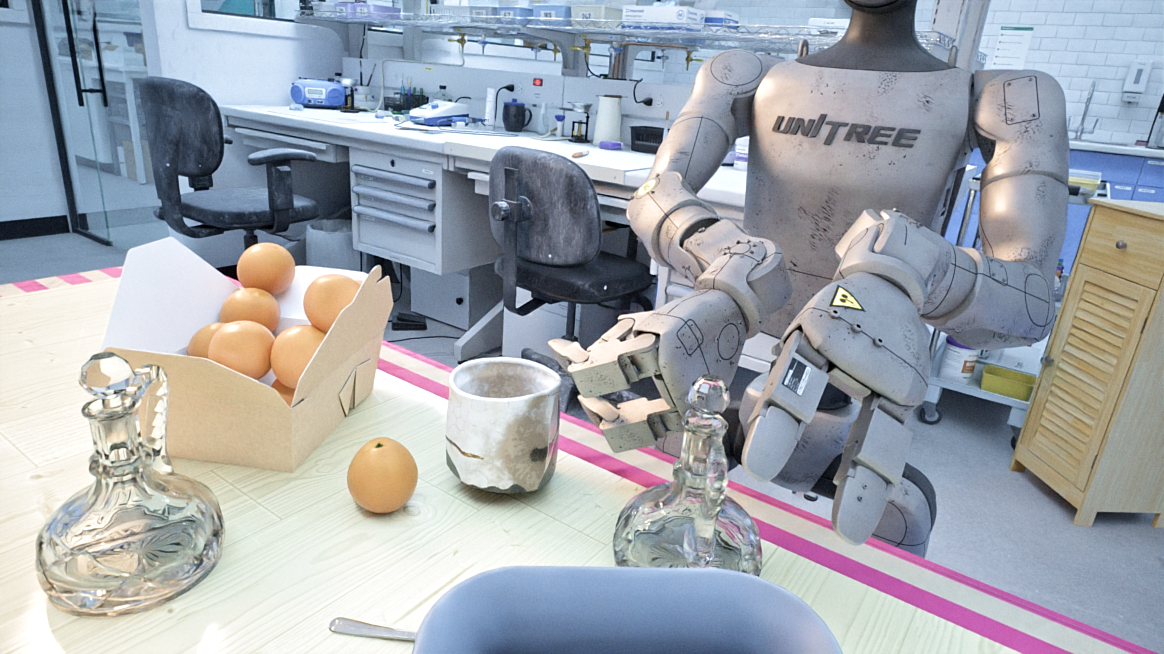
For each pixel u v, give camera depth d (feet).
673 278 6.709
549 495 1.762
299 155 8.315
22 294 2.810
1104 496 6.414
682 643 0.809
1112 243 6.241
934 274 1.620
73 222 13.331
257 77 10.631
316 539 1.538
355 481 1.574
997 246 1.993
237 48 10.284
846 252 1.618
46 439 1.832
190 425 1.733
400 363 2.476
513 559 1.524
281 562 1.461
